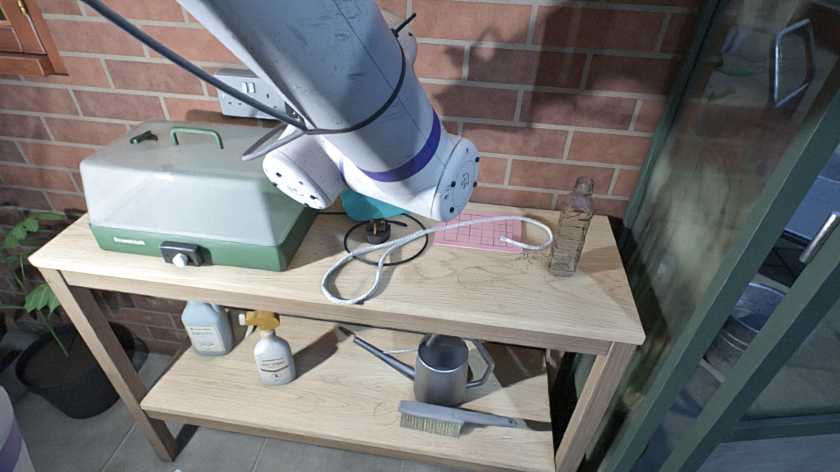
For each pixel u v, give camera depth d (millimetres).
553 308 794
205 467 1331
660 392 756
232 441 1395
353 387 1212
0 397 341
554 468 1053
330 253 899
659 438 1436
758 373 651
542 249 924
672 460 839
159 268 853
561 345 801
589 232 974
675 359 715
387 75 336
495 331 805
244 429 1163
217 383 1212
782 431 768
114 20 232
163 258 876
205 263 867
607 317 780
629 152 937
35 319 1645
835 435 820
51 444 1374
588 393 875
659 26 794
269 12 246
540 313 784
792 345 616
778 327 605
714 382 1606
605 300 812
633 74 847
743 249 572
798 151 495
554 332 772
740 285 604
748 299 1675
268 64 284
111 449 1366
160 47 255
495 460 1065
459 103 930
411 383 1226
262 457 1357
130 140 860
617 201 1008
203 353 1274
